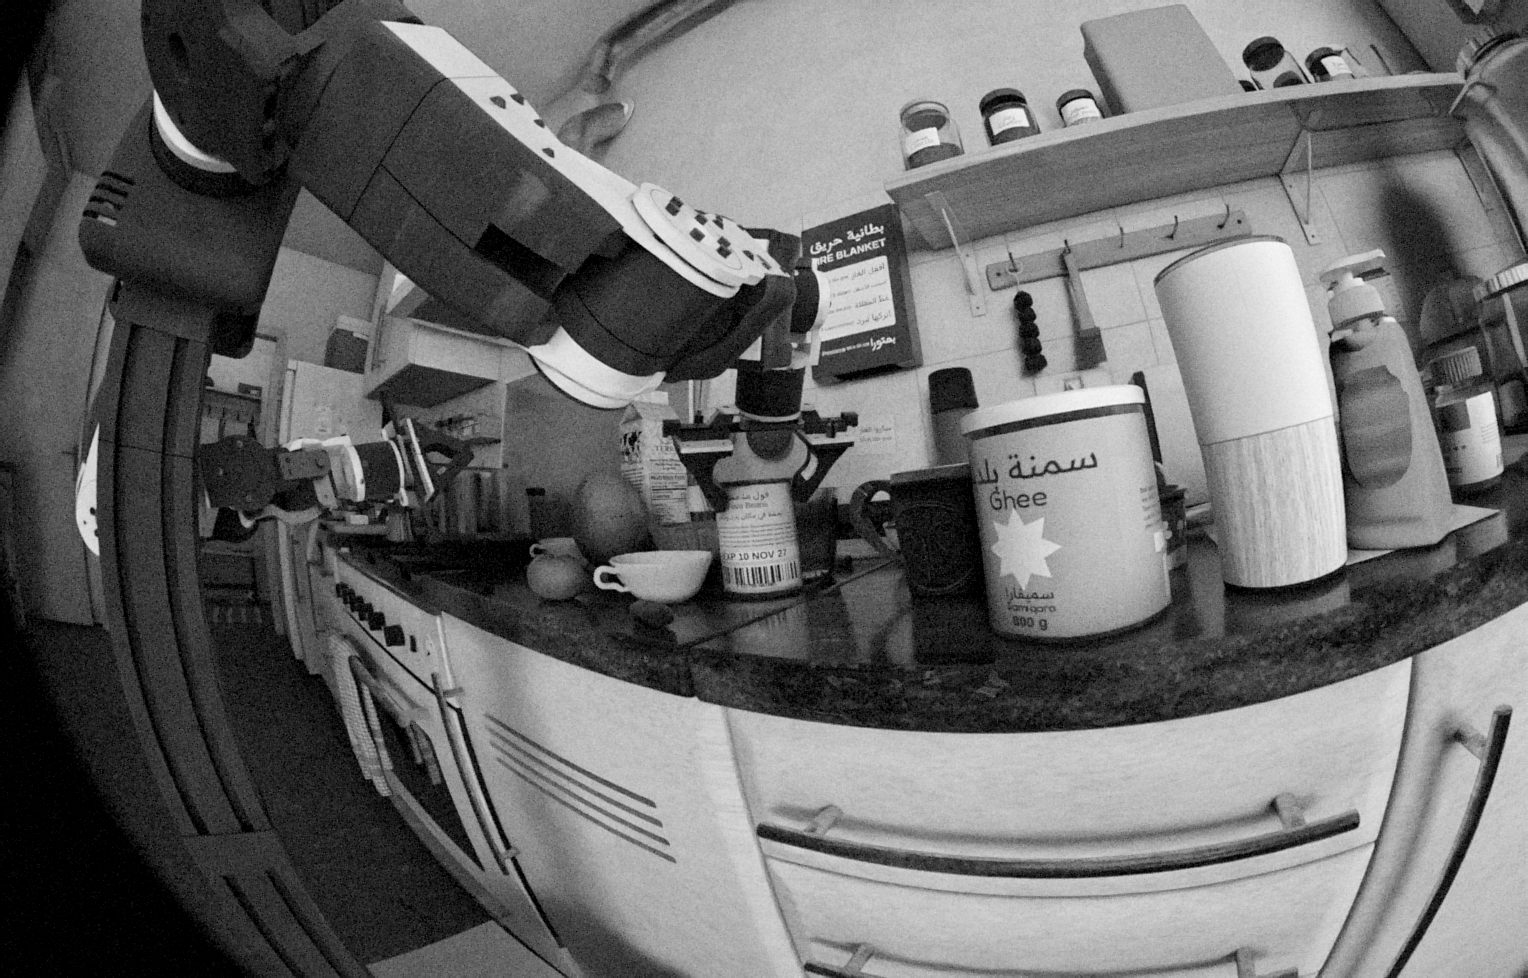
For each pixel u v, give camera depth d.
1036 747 0.197
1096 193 0.773
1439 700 0.114
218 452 0.155
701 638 0.280
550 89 1.743
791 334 0.407
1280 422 0.201
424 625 0.453
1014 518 0.237
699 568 0.392
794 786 0.233
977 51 1.009
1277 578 0.190
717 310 0.226
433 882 0.375
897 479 0.379
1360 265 0.216
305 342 2.098
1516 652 0.095
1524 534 0.105
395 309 1.015
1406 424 0.180
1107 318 0.795
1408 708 0.127
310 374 1.566
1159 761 0.170
